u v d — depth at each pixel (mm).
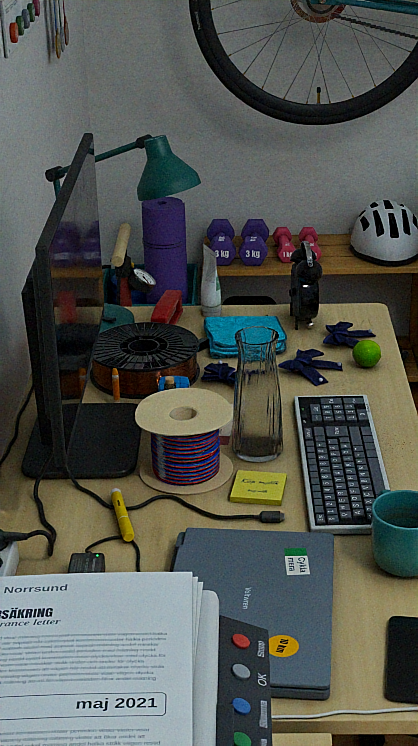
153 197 2068
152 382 2074
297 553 1617
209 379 2116
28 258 2511
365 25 3122
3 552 1604
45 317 1553
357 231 3494
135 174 3625
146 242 3409
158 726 936
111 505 1768
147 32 3437
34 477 1846
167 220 3354
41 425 1903
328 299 3797
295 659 1425
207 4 3141
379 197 3644
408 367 3635
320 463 1835
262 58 3464
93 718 944
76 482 1823
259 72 3482
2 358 2229
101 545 1687
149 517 1747
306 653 1434
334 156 3589
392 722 1366
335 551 1660
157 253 3399
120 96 3520
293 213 3671
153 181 2067
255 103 3251
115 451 1893
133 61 3474
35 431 1957
